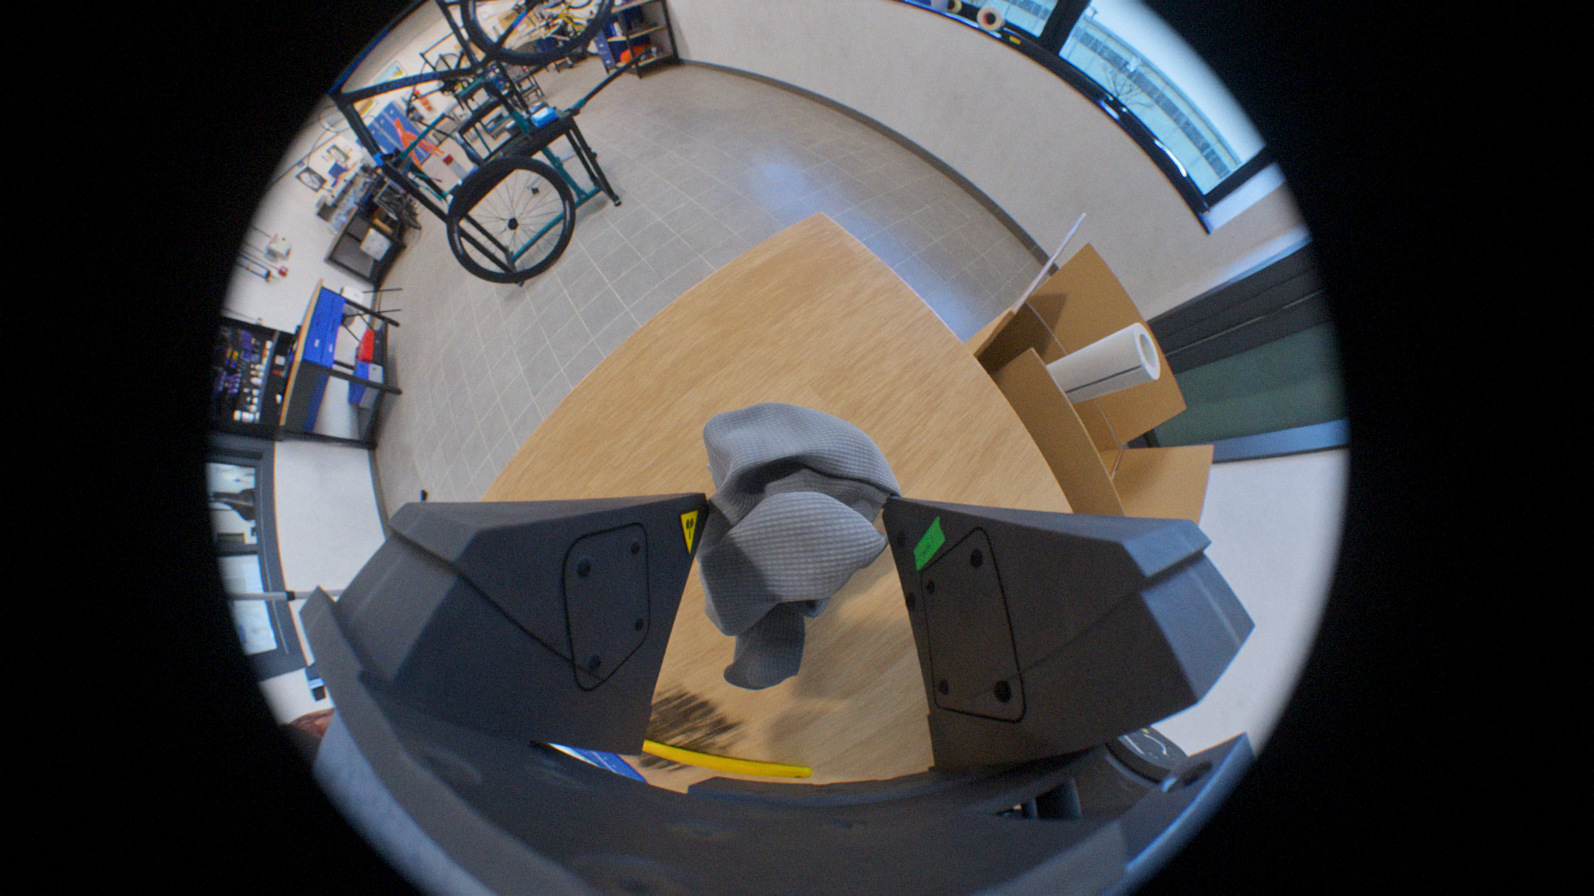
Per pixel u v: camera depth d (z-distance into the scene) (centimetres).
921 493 15.3
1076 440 16.2
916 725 13.4
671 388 16.0
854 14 56.6
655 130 131.1
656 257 114.5
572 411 15.9
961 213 119.4
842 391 15.9
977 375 16.1
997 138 80.3
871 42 70.8
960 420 15.8
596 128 136.1
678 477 15.4
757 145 125.6
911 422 15.7
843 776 12.8
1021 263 116.0
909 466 15.5
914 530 7.8
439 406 107.4
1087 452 15.7
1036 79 38.9
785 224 116.2
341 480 66.3
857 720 13.6
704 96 138.0
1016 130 68.8
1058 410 16.5
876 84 97.0
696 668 14.1
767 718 13.6
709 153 124.9
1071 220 82.2
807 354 16.2
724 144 126.1
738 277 16.8
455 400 107.6
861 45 75.6
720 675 14.0
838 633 14.4
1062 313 27.0
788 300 16.6
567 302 112.5
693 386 16.0
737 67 135.1
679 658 14.2
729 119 131.0
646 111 136.8
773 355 16.2
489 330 112.1
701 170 122.6
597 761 12.5
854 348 16.2
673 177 122.2
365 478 88.4
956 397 15.9
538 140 61.6
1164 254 47.4
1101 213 65.2
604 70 165.7
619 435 15.7
